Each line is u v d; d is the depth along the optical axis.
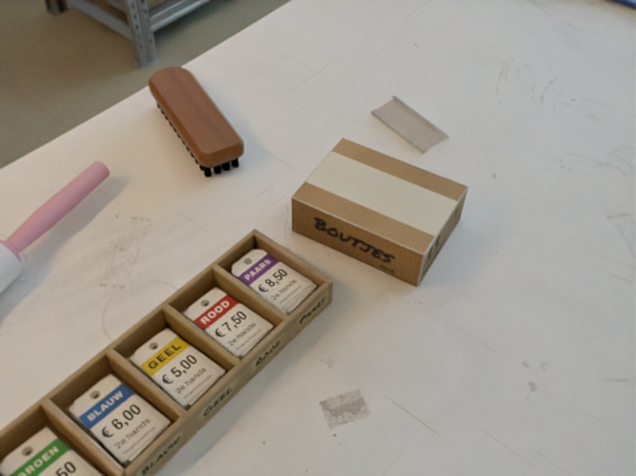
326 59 0.840
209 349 0.548
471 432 0.535
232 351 0.552
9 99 2.158
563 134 0.761
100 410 0.518
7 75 2.231
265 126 0.759
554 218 0.681
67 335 0.581
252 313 0.577
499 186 0.708
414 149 0.741
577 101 0.797
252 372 0.550
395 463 0.517
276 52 0.847
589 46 0.865
